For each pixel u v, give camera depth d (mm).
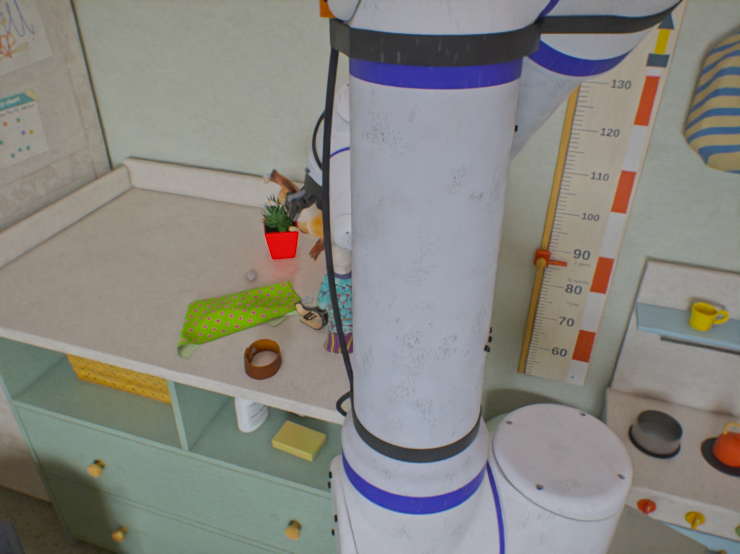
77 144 1624
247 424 1346
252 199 1625
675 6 443
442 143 419
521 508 650
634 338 1474
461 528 628
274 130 1545
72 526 1696
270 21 1400
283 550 1400
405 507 589
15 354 1429
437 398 537
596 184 1337
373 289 500
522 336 1625
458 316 497
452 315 494
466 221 454
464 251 467
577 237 1415
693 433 1449
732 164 1160
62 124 1564
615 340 1540
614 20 436
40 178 1523
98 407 1425
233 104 1544
